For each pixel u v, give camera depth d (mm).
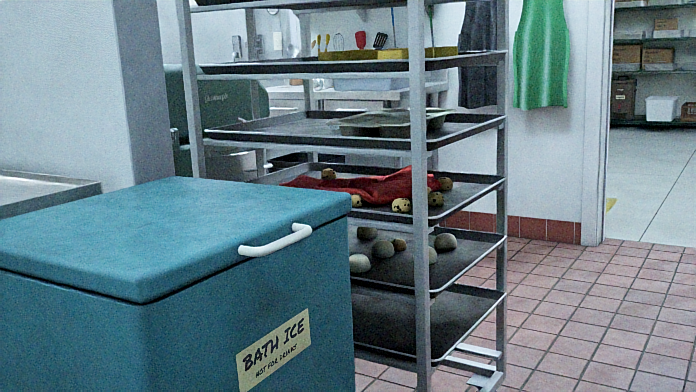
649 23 7445
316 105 3591
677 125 7512
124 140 1562
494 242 1815
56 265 978
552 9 3343
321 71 1478
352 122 1630
